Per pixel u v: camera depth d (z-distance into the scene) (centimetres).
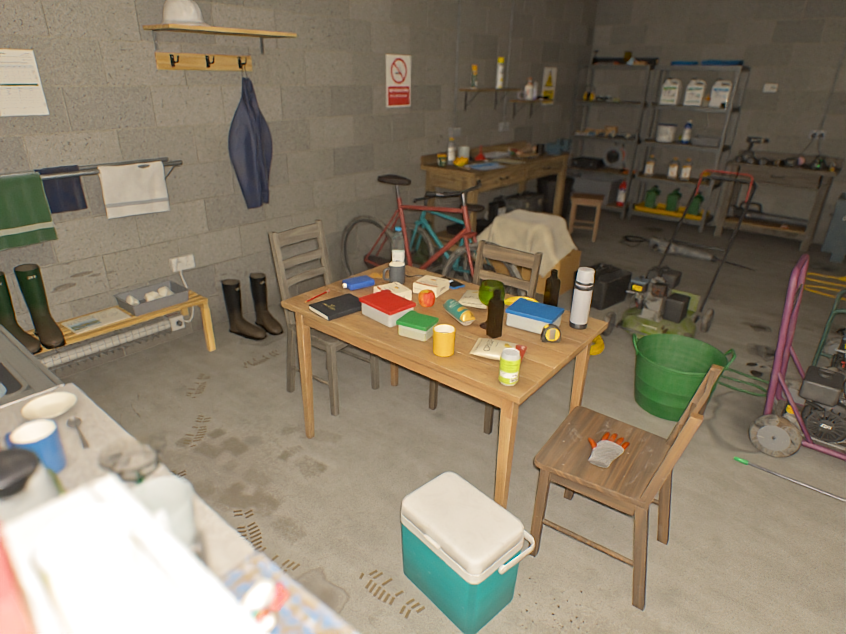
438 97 496.7
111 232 312.5
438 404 297.6
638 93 678.2
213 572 89.5
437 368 189.4
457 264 438.7
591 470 183.1
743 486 242.4
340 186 436.0
